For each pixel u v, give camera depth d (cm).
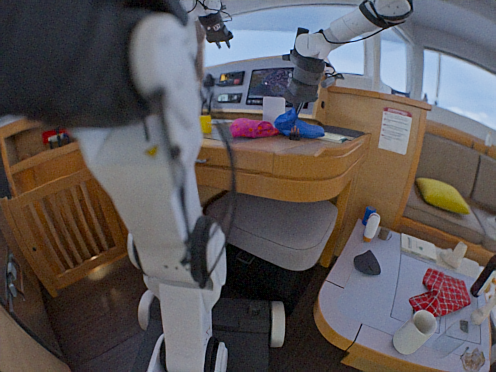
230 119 120.9
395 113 74.0
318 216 75.3
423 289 47.4
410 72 110.6
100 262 97.2
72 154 144.8
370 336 37.8
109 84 10.9
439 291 40.1
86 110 10.8
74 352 47.8
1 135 44.3
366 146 77.0
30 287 49.5
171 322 39.3
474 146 85.7
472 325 25.8
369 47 81.4
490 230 59.9
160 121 14.3
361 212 102.7
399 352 30.8
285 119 69.2
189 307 39.6
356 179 93.7
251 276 84.2
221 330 61.9
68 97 8.7
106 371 46.6
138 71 11.9
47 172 126.6
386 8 20.7
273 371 58.9
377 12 23.0
